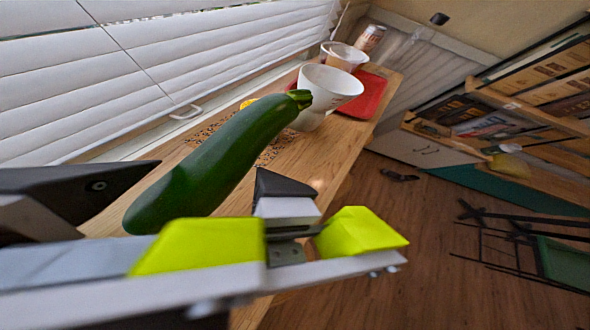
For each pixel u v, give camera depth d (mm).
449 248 1202
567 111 710
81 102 140
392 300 942
